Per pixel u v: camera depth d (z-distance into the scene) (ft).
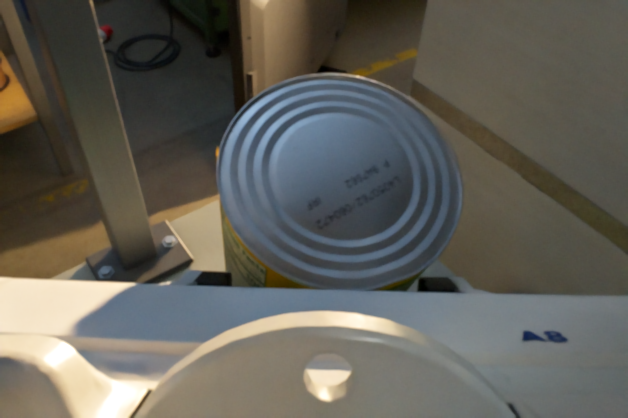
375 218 0.505
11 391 0.198
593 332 0.332
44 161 6.121
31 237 5.325
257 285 0.544
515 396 0.250
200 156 6.244
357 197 0.513
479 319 0.355
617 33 1.576
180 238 1.993
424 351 0.217
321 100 0.566
